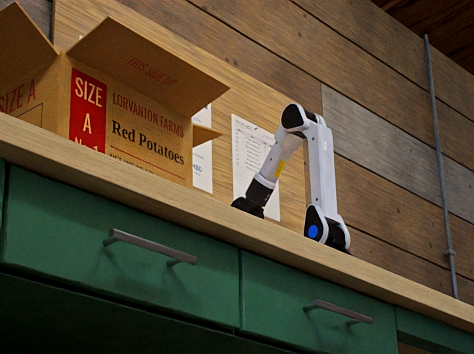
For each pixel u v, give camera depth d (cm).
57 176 134.0
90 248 135.2
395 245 349.6
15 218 126.9
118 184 137.2
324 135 216.1
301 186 311.2
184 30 290.5
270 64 320.6
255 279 161.0
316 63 342.7
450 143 405.8
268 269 164.4
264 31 323.1
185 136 166.1
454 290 367.7
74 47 147.6
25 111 150.3
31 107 149.4
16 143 125.3
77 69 149.6
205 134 175.2
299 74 332.4
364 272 179.5
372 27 381.6
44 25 247.0
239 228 155.2
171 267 146.5
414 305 193.4
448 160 400.2
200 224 151.5
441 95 411.5
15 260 125.0
